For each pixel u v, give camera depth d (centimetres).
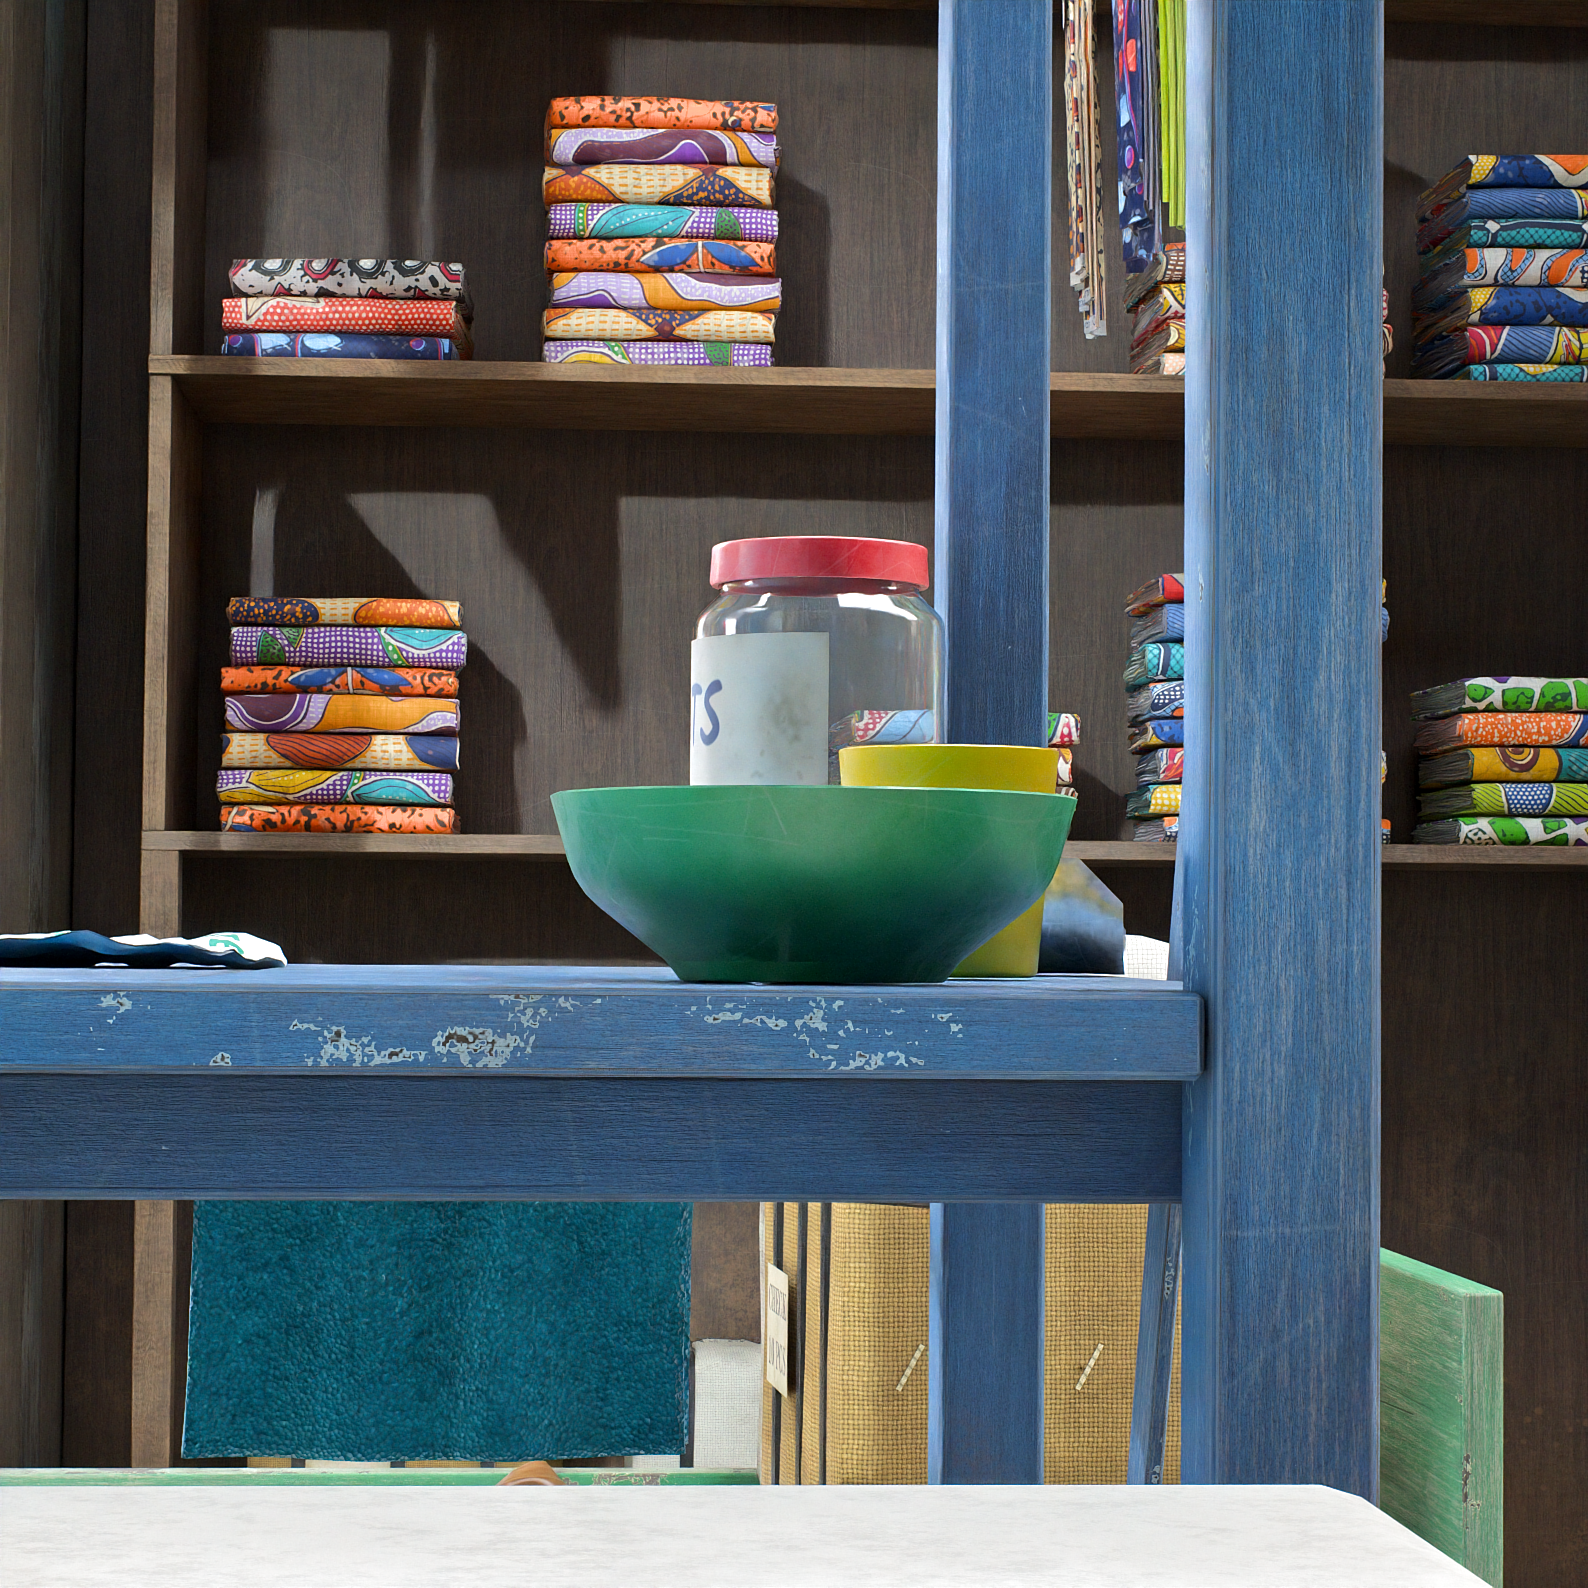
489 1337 137.8
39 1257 390.8
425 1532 59.4
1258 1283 79.1
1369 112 80.3
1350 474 79.9
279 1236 138.0
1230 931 79.3
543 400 394.6
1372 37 80.4
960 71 134.5
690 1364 387.0
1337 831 79.6
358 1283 137.7
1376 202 80.3
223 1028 77.7
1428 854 385.1
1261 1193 79.2
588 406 398.8
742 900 83.6
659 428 415.4
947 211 134.6
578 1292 138.5
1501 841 391.9
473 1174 82.0
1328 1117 79.4
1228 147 80.0
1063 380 384.4
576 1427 138.3
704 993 78.5
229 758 382.1
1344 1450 79.1
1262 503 79.8
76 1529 59.3
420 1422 137.8
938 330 137.0
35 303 380.1
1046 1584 55.0
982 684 133.7
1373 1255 79.4
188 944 115.1
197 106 402.5
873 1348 177.1
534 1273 138.2
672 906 84.7
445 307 384.7
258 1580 54.8
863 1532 59.7
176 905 375.9
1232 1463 78.9
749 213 389.4
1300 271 80.0
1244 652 79.6
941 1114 82.8
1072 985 93.5
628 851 84.6
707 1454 385.3
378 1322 137.6
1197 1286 80.3
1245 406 79.8
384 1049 78.0
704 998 78.5
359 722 383.3
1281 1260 79.1
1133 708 409.3
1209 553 79.9
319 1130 81.8
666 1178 82.3
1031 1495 63.9
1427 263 413.7
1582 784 392.8
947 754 101.1
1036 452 134.1
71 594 410.6
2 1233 364.5
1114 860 385.2
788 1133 82.5
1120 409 397.5
